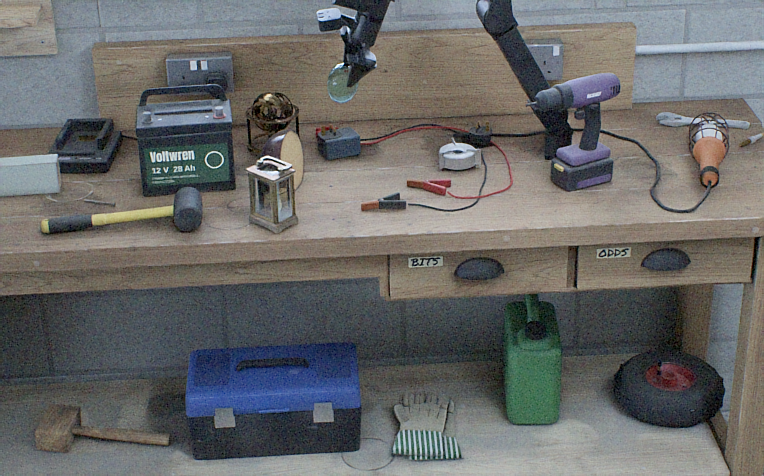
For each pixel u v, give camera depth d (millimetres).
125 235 2764
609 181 2948
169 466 3211
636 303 3593
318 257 2761
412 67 3207
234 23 3183
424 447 3203
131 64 3156
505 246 2780
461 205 2858
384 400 3434
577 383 3486
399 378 3519
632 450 3237
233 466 3208
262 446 3221
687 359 3424
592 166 2904
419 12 3200
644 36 3265
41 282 2826
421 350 3610
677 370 3420
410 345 3601
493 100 3258
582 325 3611
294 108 3097
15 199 2917
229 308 3515
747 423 3084
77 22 3154
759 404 3063
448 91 3240
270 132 3158
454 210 2832
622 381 3360
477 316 3577
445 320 3575
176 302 3496
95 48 3135
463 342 3609
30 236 2767
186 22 3173
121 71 3162
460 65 3213
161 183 2907
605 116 3259
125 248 2722
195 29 3182
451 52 3197
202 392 3155
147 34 3178
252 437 3206
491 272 2844
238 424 3185
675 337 3598
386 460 3218
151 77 3173
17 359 3537
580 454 3227
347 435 3223
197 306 3506
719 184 2928
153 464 3219
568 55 3221
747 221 2793
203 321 3526
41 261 2722
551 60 3177
